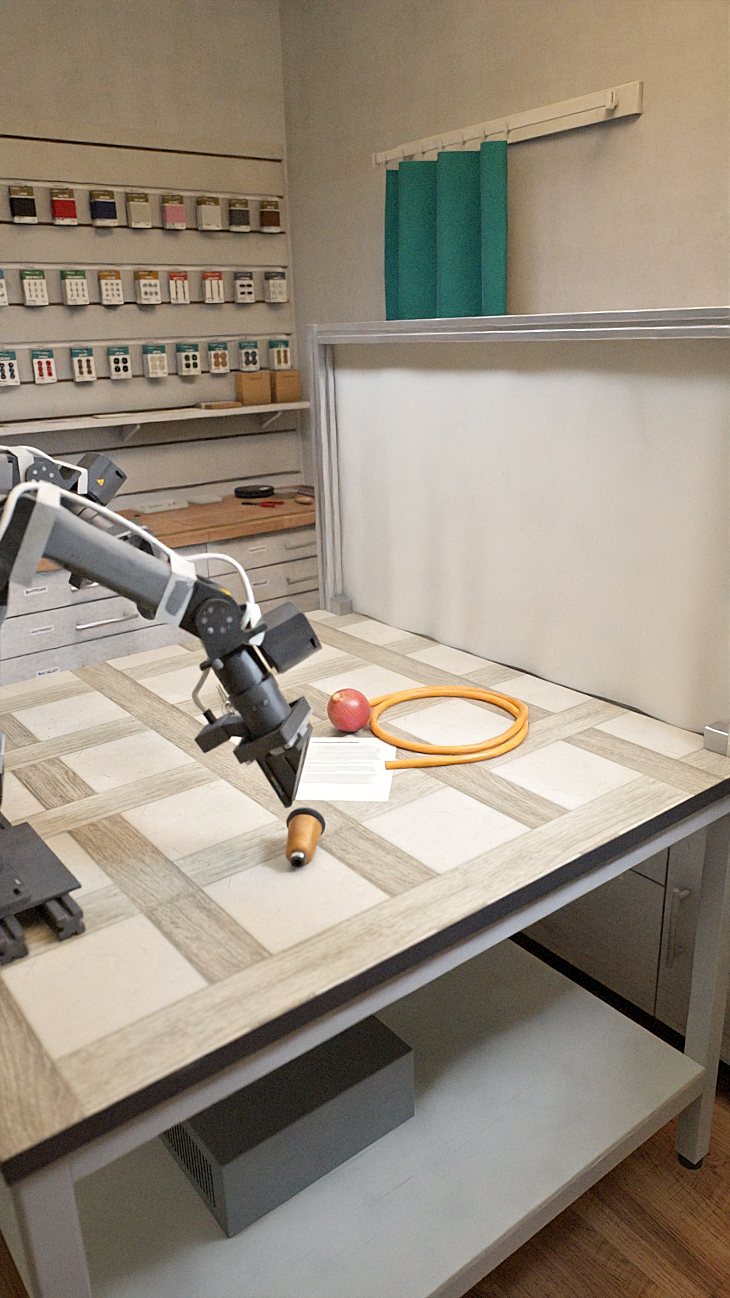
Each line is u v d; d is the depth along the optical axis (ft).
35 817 4.207
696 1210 5.090
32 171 8.293
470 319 5.260
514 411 5.358
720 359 4.279
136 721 5.220
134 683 5.794
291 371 10.026
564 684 5.520
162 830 4.059
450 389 5.739
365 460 6.609
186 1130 4.332
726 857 4.639
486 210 7.238
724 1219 5.034
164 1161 4.597
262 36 9.330
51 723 5.232
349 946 3.254
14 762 4.763
